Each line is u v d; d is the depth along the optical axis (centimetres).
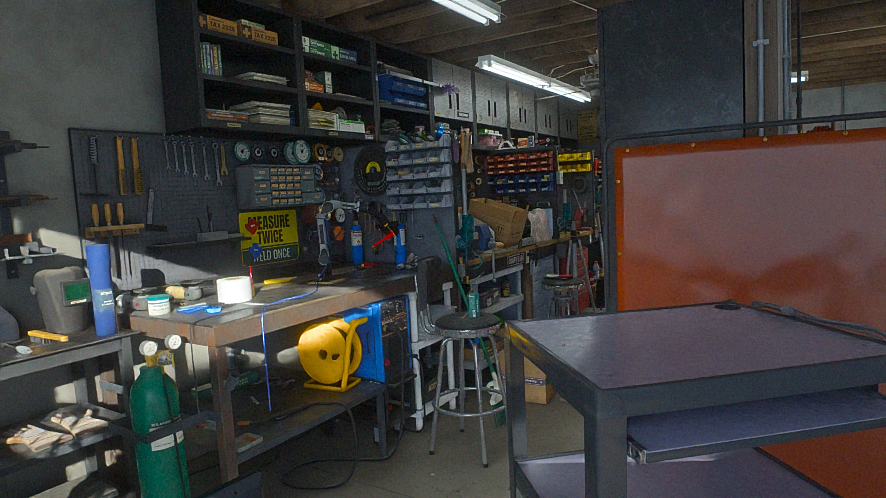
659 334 128.7
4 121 237.3
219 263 327.7
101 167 270.5
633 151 192.9
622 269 199.9
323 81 360.5
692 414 105.0
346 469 295.7
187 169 309.5
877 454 165.2
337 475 289.6
